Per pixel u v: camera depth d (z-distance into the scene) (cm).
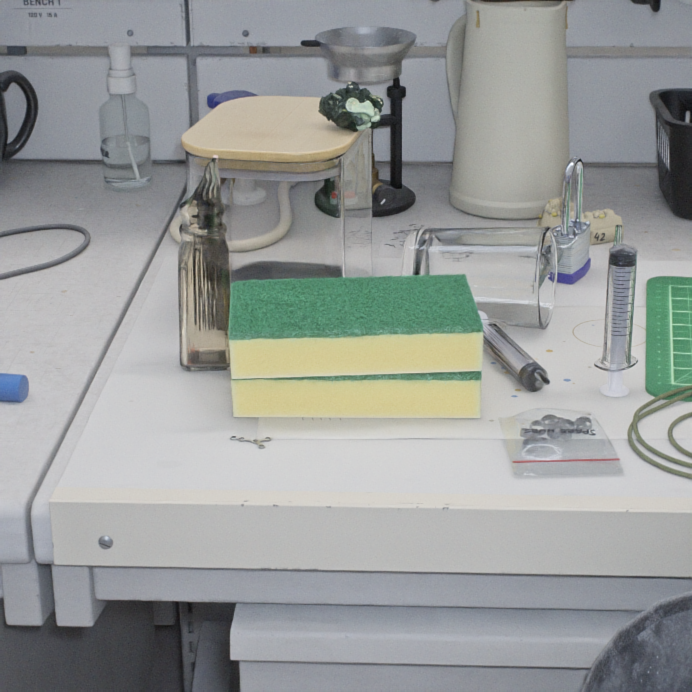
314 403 96.2
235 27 142.7
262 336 93.8
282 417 96.7
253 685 96.6
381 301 98.2
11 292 118.6
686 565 86.4
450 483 88.6
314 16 142.0
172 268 121.5
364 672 95.8
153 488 88.4
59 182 144.7
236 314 96.1
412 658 91.3
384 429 95.0
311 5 141.6
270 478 89.3
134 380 102.1
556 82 130.5
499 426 95.2
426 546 86.8
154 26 143.1
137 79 146.2
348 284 100.7
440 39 142.2
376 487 88.2
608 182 143.2
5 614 93.4
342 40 135.7
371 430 94.9
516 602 92.0
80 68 146.1
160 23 142.9
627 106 144.8
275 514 86.5
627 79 143.9
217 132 108.3
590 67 143.6
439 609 93.7
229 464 91.0
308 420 96.3
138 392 100.3
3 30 143.9
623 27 140.9
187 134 107.9
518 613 93.2
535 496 86.9
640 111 144.9
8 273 121.3
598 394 99.3
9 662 103.8
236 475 89.7
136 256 125.9
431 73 144.6
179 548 87.7
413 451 92.3
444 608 93.7
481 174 132.8
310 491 87.7
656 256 124.8
